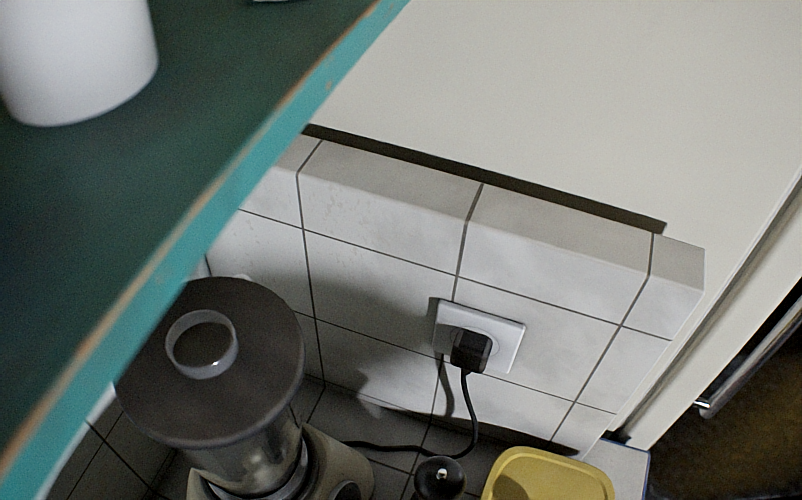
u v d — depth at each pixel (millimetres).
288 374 394
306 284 624
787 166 422
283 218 554
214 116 247
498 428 719
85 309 179
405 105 513
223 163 228
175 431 360
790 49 358
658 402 709
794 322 579
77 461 514
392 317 614
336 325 665
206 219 221
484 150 520
